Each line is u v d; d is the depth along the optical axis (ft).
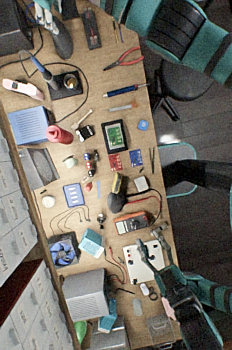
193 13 0.947
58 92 2.131
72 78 2.067
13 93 2.156
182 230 5.597
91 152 2.309
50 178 2.131
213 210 5.502
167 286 1.258
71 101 2.190
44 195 2.396
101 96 2.188
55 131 1.690
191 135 5.070
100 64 2.123
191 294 1.257
